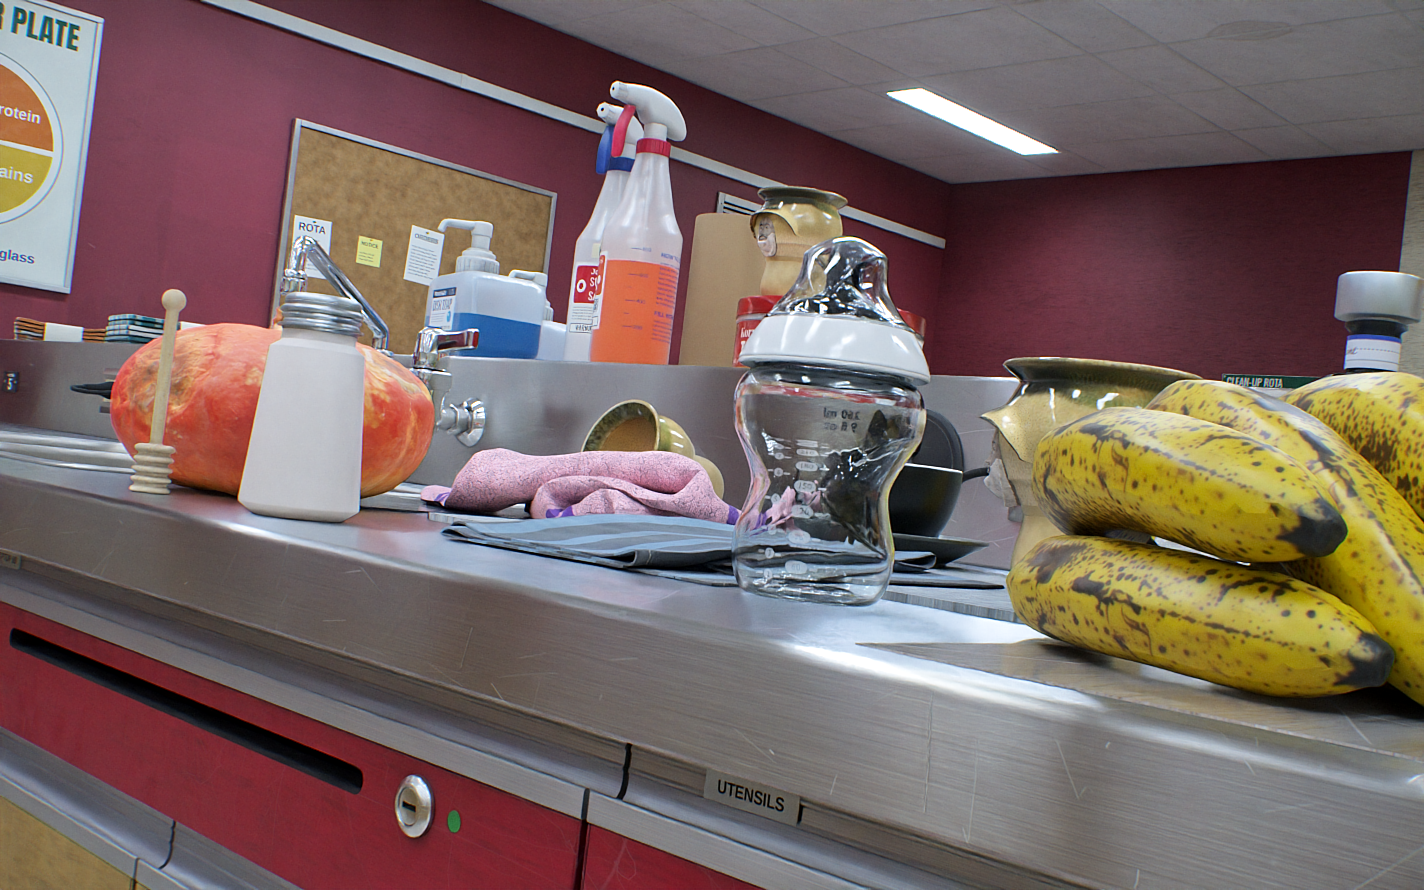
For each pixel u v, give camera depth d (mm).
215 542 625
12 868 795
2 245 4556
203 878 682
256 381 813
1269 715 348
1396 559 377
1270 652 368
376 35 5448
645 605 456
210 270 5055
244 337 835
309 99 5273
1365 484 395
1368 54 5204
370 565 541
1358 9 4788
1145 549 414
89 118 4709
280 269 5217
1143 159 7036
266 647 663
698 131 6659
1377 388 430
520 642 476
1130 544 423
